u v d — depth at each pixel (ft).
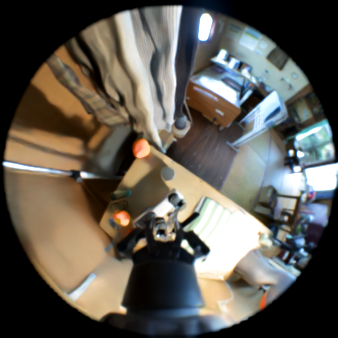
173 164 1.203
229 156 3.901
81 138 1.388
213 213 1.099
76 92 0.270
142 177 1.186
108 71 0.324
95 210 1.439
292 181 3.675
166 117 1.276
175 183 1.176
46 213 0.440
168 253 0.287
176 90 1.009
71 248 0.451
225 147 3.951
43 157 0.638
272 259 2.541
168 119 1.293
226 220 1.079
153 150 1.225
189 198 1.154
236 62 1.433
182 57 0.492
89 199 1.556
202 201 1.131
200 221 1.085
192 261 0.244
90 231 0.933
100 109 0.516
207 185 1.171
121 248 0.270
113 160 3.033
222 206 1.103
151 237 0.366
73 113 0.892
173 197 0.632
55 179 0.991
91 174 1.279
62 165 1.162
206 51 2.048
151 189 1.169
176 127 3.533
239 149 3.947
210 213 1.099
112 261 0.735
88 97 0.362
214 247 1.032
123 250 0.274
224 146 3.957
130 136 3.146
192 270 0.173
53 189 0.813
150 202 1.150
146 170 1.196
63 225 0.595
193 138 3.994
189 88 2.551
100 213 1.484
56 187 0.910
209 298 0.491
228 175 3.803
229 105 2.252
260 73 1.982
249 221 1.082
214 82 2.473
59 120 0.695
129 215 1.051
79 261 0.396
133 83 0.456
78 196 1.324
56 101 0.445
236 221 1.069
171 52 0.291
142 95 0.563
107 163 2.793
